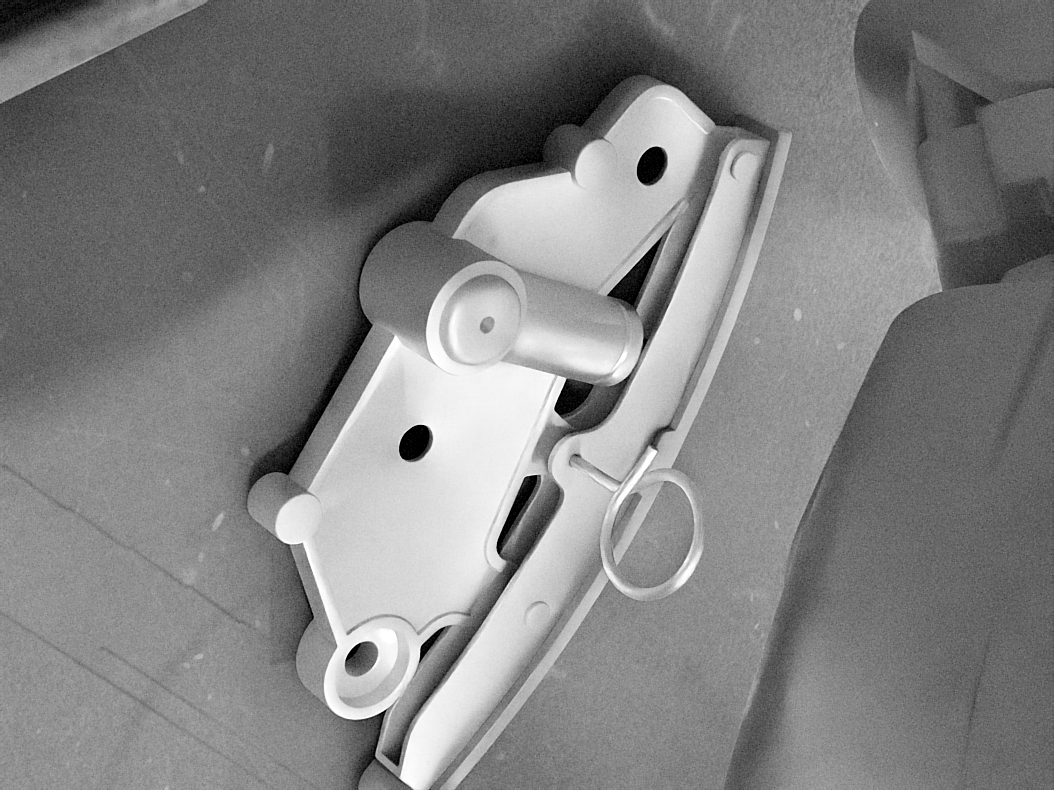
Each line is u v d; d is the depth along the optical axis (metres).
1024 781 0.118
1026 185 0.176
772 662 0.133
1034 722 0.120
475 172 0.301
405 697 0.322
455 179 0.300
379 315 0.292
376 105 0.289
